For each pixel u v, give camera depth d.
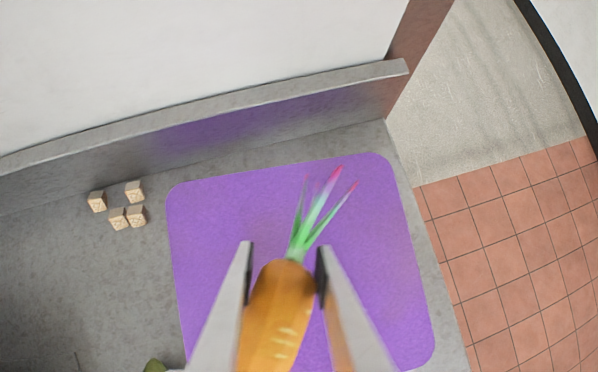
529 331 1.269
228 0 0.267
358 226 0.435
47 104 0.307
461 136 1.485
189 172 0.446
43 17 0.221
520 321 1.280
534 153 1.484
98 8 0.234
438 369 0.394
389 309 0.409
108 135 0.348
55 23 0.230
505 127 1.511
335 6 0.305
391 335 0.401
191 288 0.406
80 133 0.348
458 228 1.374
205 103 0.362
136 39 0.275
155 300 0.402
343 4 0.305
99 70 0.293
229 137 0.411
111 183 0.431
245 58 0.340
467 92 1.548
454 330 0.407
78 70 0.284
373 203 0.443
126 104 0.350
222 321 0.132
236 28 0.299
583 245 1.377
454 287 1.310
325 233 0.431
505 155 1.473
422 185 1.416
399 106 1.508
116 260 0.412
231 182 0.442
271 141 0.452
